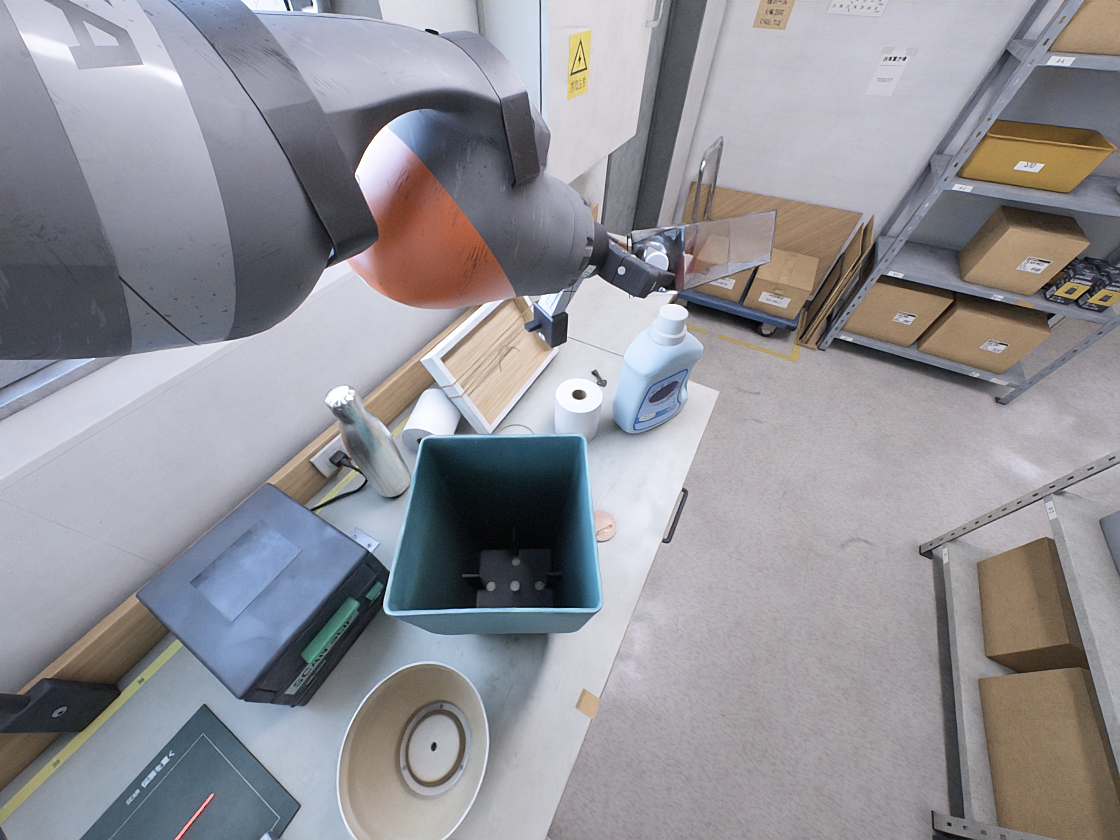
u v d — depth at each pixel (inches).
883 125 71.48
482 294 12.00
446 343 28.19
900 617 53.41
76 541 18.13
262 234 5.99
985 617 48.25
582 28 27.48
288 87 5.82
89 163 4.40
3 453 16.01
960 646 46.74
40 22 4.11
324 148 6.23
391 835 15.65
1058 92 60.06
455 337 28.74
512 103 8.91
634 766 43.72
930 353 80.34
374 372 30.39
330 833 17.50
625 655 50.61
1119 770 29.62
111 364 19.46
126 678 21.27
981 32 59.86
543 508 22.96
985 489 66.04
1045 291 67.35
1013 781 37.39
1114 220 65.68
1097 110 59.43
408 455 30.65
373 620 23.08
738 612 53.87
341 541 20.33
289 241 6.36
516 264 11.55
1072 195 57.87
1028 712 38.53
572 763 18.99
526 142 9.56
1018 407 77.86
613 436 31.79
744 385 82.01
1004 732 39.82
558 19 24.94
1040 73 59.72
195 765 18.89
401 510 27.63
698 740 45.14
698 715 46.62
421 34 7.90
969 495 65.33
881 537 60.69
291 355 23.83
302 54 6.21
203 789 18.35
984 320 72.27
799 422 75.54
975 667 45.37
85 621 19.72
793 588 55.87
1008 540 60.33
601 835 40.31
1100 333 65.12
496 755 19.19
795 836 40.23
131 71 4.62
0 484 15.31
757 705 47.22
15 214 4.10
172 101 4.90
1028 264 64.66
